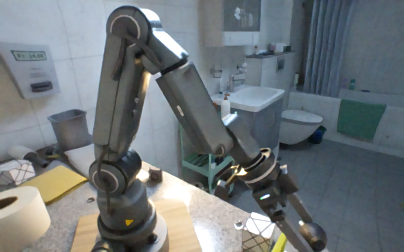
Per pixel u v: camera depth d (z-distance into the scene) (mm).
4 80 788
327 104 2773
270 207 333
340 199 1848
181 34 1429
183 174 1700
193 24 1498
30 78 790
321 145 2769
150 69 270
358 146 2689
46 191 624
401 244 1494
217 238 496
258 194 334
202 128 293
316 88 2865
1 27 769
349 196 1876
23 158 772
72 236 498
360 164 2334
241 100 2015
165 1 1266
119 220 368
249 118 1624
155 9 1227
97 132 314
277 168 342
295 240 328
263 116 1700
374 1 2744
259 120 1653
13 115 823
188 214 550
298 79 3523
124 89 281
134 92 296
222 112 1582
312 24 2636
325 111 2816
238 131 334
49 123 926
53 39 865
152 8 1209
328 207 1770
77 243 467
